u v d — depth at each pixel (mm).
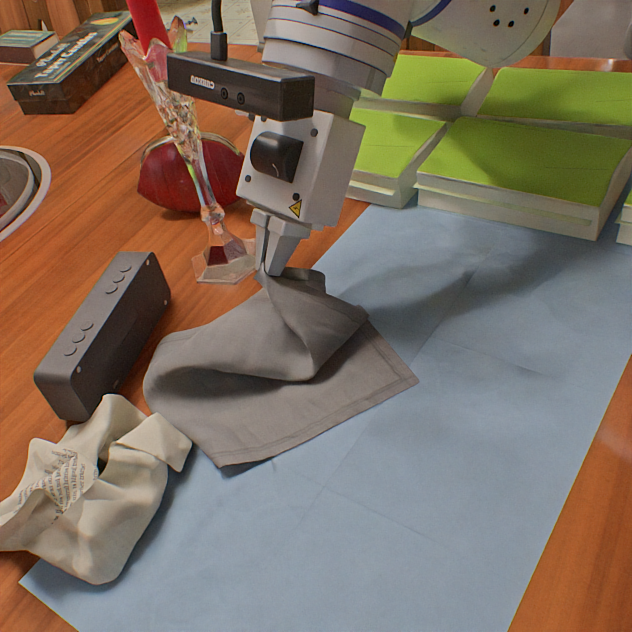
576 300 556
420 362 536
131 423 531
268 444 500
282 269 542
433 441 479
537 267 593
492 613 387
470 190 647
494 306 567
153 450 475
